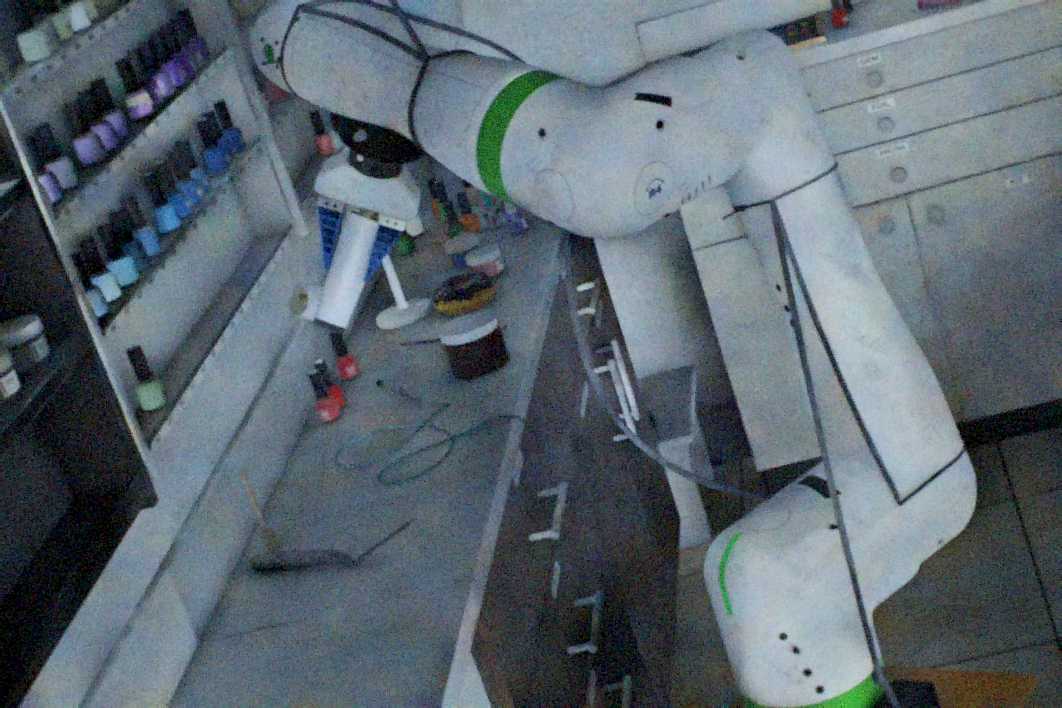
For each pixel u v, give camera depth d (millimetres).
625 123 1699
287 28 1975
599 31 4044
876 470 1843
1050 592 3447
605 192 1686
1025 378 3917
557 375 3045
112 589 2137
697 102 1736
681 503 3994
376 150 2145
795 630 1759
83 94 2292
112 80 2474
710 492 4239
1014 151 3756
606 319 3655
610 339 3642
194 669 2223
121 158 2271
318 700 2063
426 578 2258
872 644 1775
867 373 1836
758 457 4029
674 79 1746
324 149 3215
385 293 3349
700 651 3628
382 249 2269
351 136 2150
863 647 1794
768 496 1853
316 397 2834
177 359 2422
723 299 3914
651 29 4014
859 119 3760
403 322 3149
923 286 3867
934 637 3427
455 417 2705
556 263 3244
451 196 4199
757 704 1815
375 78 1893
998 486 3866
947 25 3677
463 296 3095
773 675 1783
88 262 2202
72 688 1989
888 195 3808
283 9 1994
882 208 3819
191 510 2395
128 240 2299
